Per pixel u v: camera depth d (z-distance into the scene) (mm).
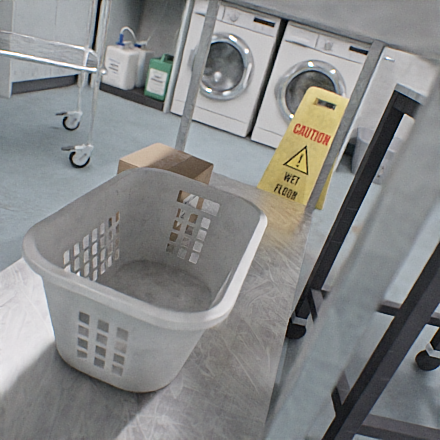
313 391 413
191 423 743
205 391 811
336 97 1944
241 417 781
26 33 2540
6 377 728
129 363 714
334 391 905
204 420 755
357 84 1527
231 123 3165
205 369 859
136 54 3328
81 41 3084
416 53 821
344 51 2768
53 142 2190
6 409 679
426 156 306
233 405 800
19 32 2484
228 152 2800
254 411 800
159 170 1075
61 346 762
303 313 1264
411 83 3246
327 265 1186
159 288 1041
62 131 2358
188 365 857
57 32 2800
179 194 1151
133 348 688
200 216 1082
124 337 872
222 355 905
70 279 626
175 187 1079
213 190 1059
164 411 750
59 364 779
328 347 389
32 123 2346
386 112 1009
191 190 1071
